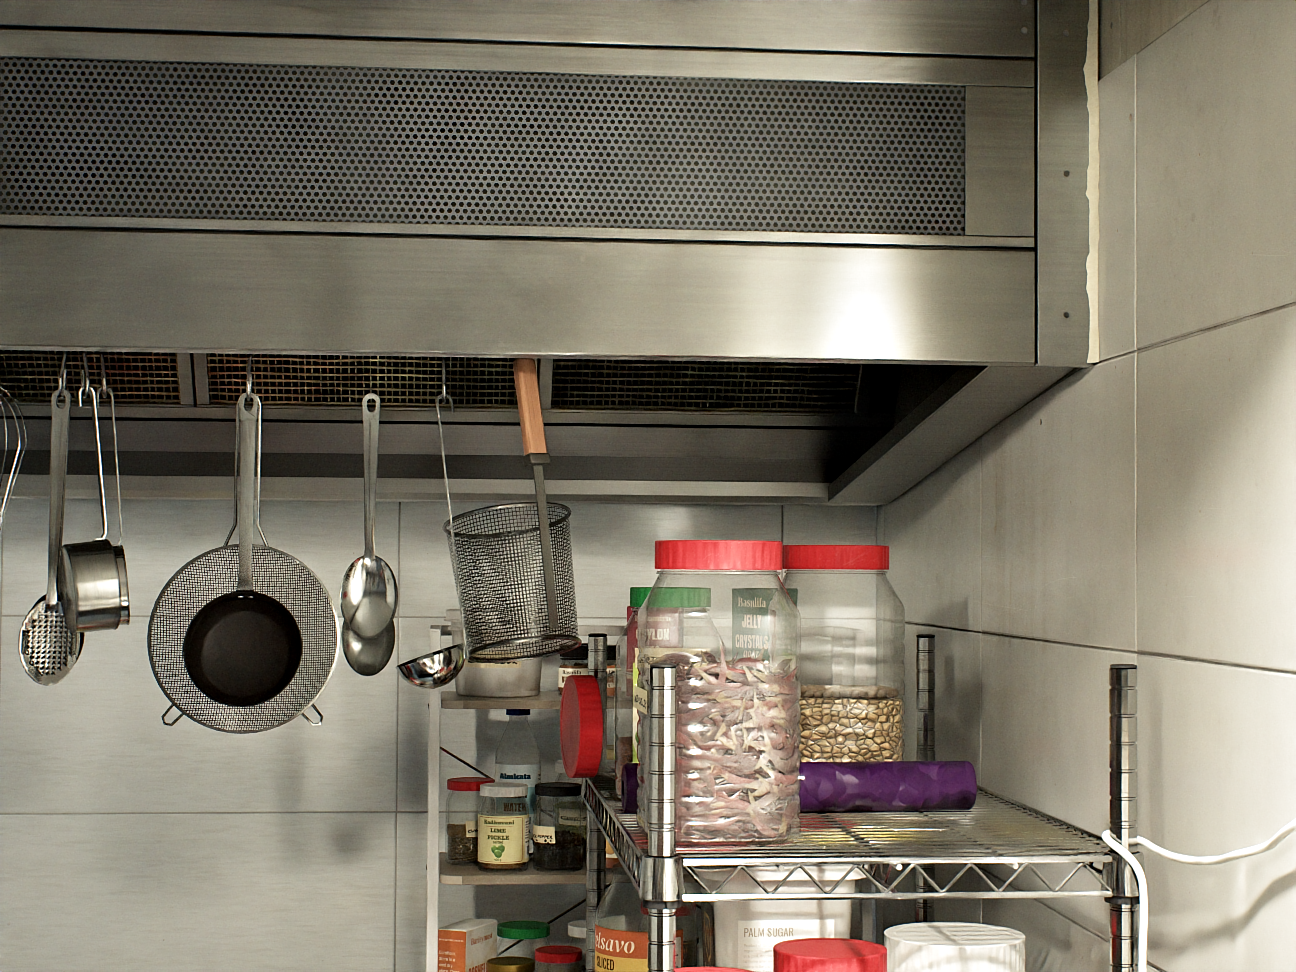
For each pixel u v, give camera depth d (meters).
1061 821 2.187
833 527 3.326
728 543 2.003
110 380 3.042
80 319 2.119
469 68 2.170
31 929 3.182
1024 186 2.225
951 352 2.208
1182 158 1.968
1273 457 1.745
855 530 3.329
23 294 2.114
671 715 1.897
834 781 2.262
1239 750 1.812
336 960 3.226
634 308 2.176
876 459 2.841
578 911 3.265
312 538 3.244
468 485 3.141
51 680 2.168
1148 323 2.058
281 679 2.167
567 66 2.180
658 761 1.892
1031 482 2.458
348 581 2.179
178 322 2.129
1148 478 2.053
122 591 2.114
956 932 2.313
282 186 2.312
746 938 2.333
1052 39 2.227
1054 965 2.349
